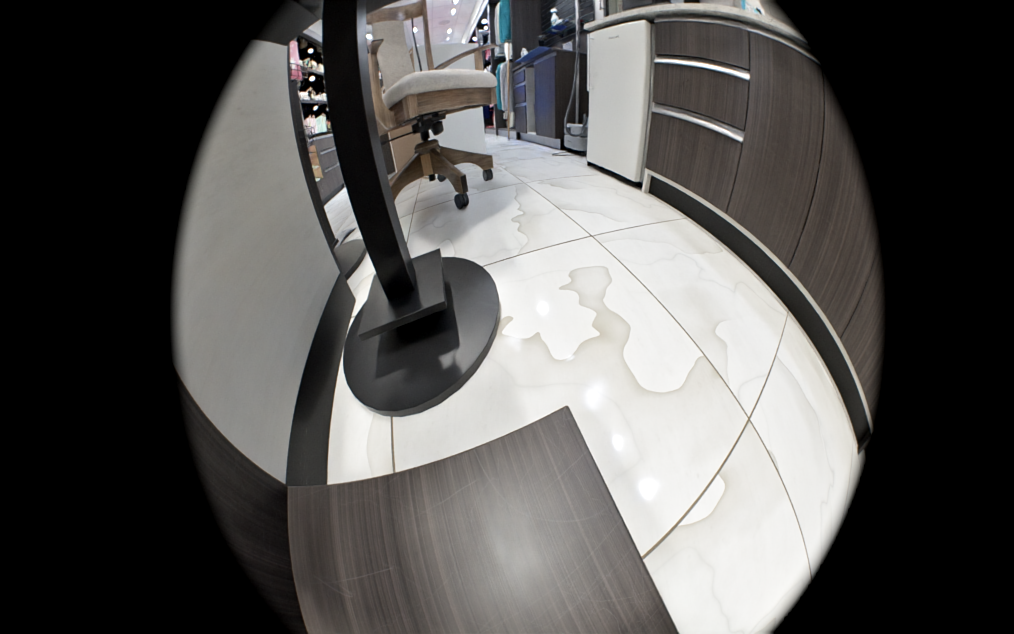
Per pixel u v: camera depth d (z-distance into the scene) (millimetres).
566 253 596
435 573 102
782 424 207
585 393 332
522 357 383
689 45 376
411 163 820
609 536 121
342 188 2552
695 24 283
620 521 127
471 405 326
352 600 60
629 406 310
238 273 99
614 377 346
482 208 855
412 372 340
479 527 131
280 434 144
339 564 80
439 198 1021
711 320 411
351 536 104
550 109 1689
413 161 825
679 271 537
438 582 97
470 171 1388
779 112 190
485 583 102
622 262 563
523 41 1830
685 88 517
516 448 174
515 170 1293
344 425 285
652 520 198
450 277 510
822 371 216
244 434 72
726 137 457
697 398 299
